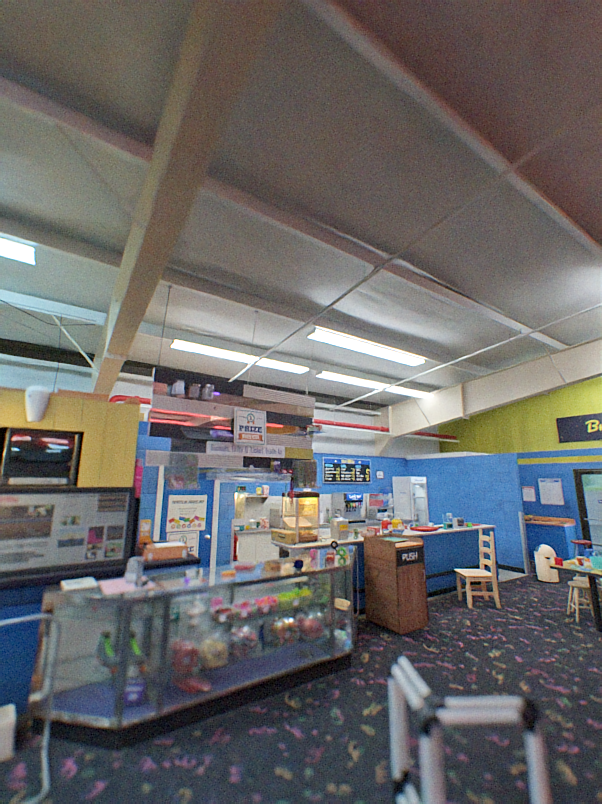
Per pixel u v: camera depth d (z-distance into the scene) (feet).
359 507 27.737
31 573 9.768
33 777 7.429
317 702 9.981
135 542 11.418
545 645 13.611
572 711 9.694
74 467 10.894
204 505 18.058
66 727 8.511
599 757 8.082
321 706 9.806
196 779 7.393
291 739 8.548
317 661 11.123
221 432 13.520
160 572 11.281
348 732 8.800
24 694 9.518
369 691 10.523
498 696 10.336
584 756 8.106
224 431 13.765
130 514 11.310
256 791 7.117
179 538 17.153
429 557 19.358
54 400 10.793
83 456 10.961
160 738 8.556
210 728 8.909
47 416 10.632
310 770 7.639
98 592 10.262
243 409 14.805
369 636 14.261
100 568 10.580
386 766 7.763
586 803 6.922
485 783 7.351
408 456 33.491
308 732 8.790
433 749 5.390
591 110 7.451
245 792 7.092
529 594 19.826
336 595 16.199
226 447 14.157
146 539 12.320
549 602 18.526
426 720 5.284
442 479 30.281
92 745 8.284
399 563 14.912
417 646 13.427
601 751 8.263
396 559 14.854
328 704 9.896
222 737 8.600
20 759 7.904
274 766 7.739
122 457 11.541
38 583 9.644
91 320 16.066
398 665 7.006
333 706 9.809
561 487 28.734
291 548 14.950
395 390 26.825
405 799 6.218
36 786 7.212
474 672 11.626
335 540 15.468
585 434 27.826
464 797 7.021
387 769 7.682
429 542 19.554
